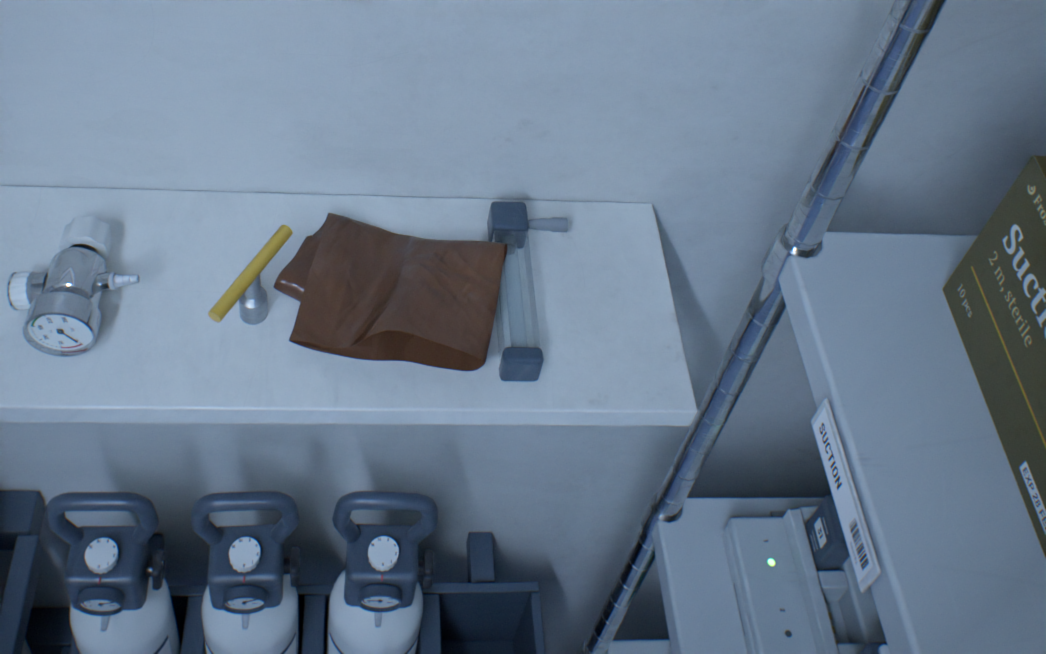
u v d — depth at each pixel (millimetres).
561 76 860
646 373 849
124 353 815
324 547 1428
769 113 901
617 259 924
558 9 812
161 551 1124
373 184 938
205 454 1244
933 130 926
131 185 923
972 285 744
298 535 1399
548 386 833
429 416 815
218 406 794
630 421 835
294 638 1226
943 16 837
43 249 872
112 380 799
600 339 867
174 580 1475
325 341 820
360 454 1262
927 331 756
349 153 909
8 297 815
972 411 715
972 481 680
